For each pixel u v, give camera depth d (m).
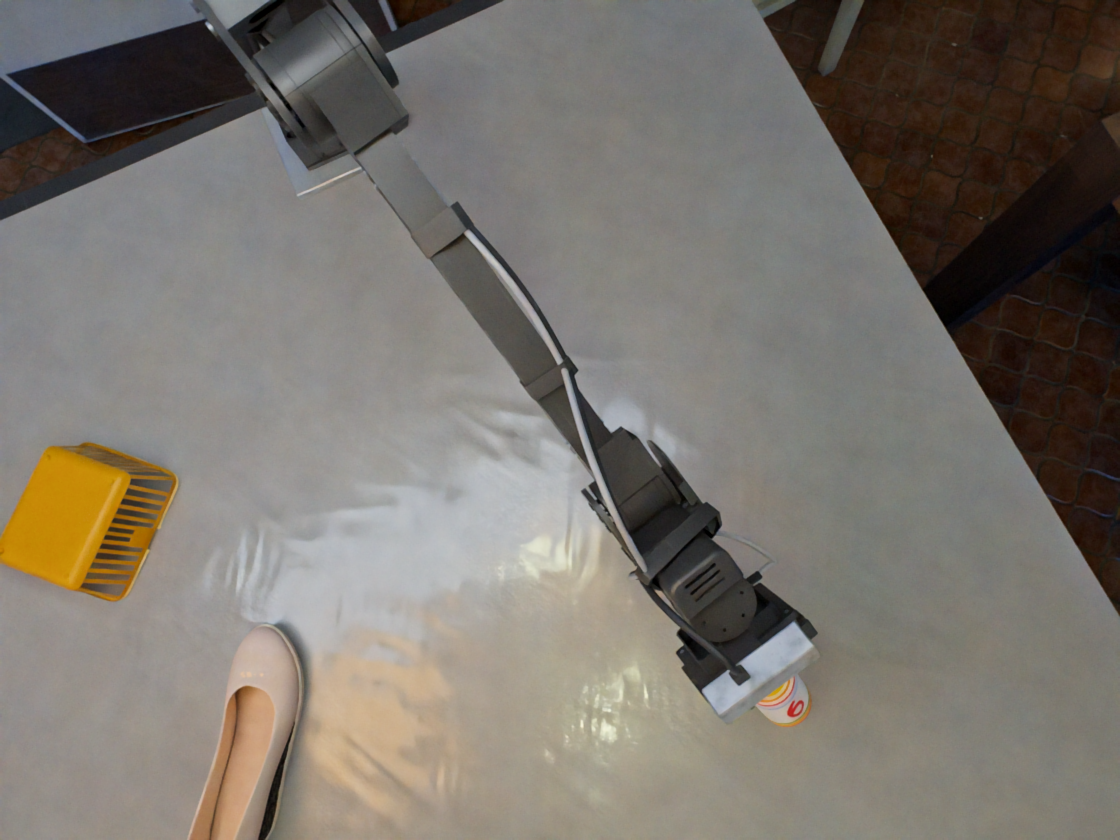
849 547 0.893
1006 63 1.780
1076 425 1.614
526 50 1.045
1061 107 1.752
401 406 0.958
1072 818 0.827
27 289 1.019
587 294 0.972
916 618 0.874
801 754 0.854
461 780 0.869
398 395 0.961
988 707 0.852
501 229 0.996
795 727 0.859
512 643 0.895
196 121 1.056
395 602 0.912
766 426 0.926
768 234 0.973
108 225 1.030
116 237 1.026
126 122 1.843
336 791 0.875
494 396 0.954
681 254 0.975
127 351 0.994
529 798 0.861
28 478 0.969
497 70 1.041
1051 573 0.875
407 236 1.002
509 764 0.870
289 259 1.006
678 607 0.579
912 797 0.839
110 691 0.912
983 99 1.767
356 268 0.998
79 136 1.847
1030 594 0.872
